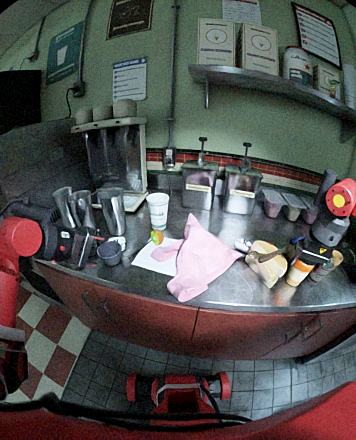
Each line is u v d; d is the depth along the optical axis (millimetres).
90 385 692
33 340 833
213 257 566
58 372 696
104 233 670
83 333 1022
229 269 535
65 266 504
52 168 673
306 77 404
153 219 670
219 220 779
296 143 754
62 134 671
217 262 554
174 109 794
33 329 914
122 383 758
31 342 810
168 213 816
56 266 517
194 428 74
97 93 767
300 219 825
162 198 691
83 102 804
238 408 612
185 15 413
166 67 650
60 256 311
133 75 687
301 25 264
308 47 362
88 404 563
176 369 884
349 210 222
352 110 369
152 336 734
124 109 577
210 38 405
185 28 478
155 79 700
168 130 869
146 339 791
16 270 234
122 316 649
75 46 528
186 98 748
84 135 680
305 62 357
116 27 468
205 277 492
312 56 400
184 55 595
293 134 731
